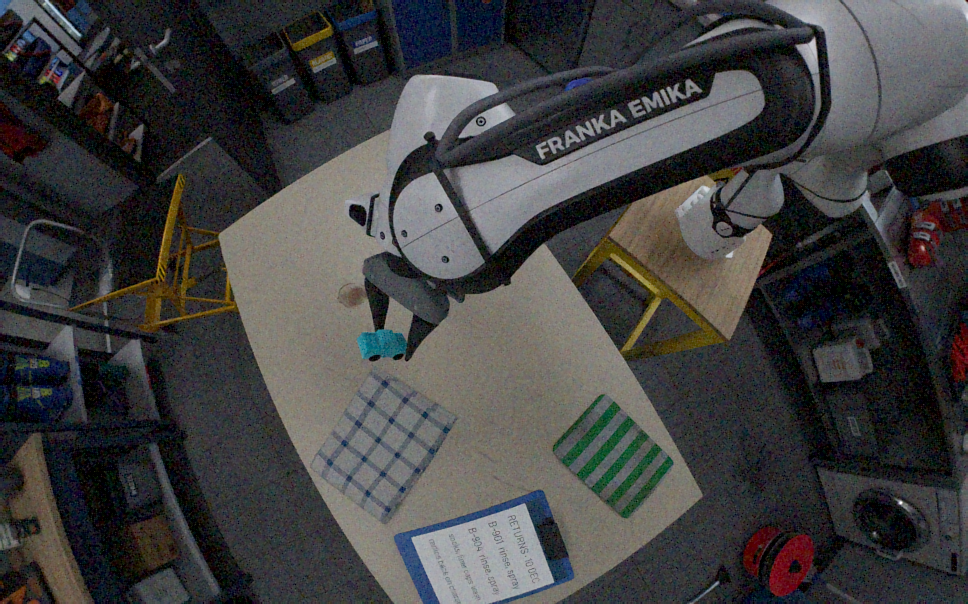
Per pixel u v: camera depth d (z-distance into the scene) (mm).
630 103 112
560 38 1434
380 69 1674
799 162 335
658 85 104
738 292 638
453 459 589
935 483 505
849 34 66
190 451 1260
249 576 1111
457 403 613
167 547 896
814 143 107
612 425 595
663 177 124
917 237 513
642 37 1053
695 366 1349
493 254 170
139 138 1667
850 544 955
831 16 68
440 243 170
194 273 1473
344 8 1373
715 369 1344
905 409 858
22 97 530
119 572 725
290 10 1236
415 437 591
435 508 568
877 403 946
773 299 1188
